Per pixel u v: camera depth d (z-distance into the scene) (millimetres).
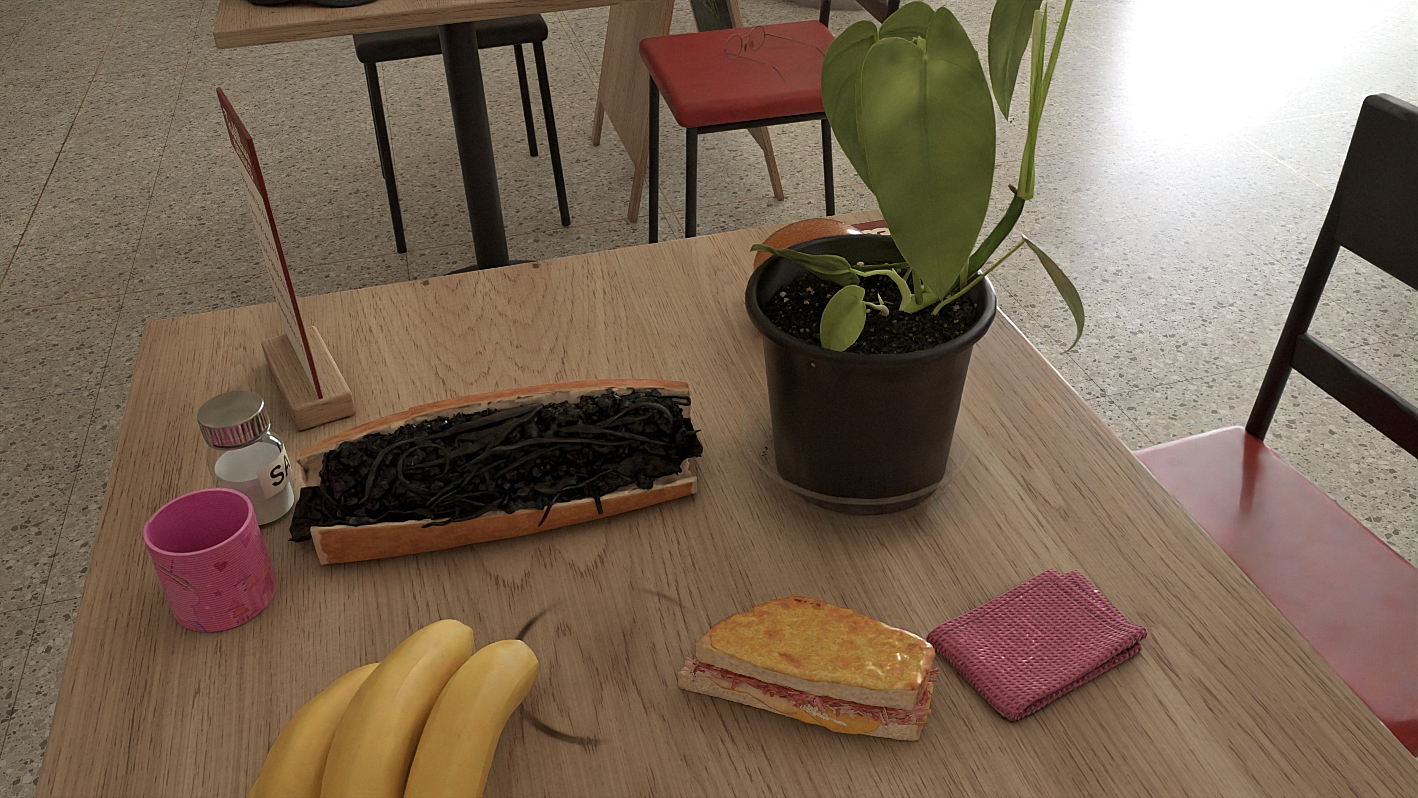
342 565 744
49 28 4052
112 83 3589
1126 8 3876
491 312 991
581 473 767
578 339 952
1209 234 2597
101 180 3011
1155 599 699
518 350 942
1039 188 2809
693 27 3852
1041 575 702
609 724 636
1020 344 927
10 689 1633
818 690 613
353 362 935
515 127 3212
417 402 887
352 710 541
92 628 706
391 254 2637
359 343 958
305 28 1658
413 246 2665
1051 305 2374
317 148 3136
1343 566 1086
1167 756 608
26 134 3278
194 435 862
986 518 762
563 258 1064
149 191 2948
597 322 973
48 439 2107
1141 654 665
